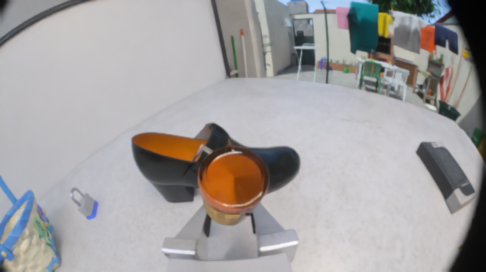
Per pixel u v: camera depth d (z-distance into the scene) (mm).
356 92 434
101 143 444
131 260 135
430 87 1367
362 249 95
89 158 402
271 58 4019
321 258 109
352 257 94
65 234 152
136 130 499
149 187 251
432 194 76
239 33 1120
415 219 76
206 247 95
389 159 173
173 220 189
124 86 467
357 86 2798
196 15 593
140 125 532
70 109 324
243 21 1025
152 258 140
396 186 130
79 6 212
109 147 435
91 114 393
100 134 435
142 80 517
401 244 68
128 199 231
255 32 1091
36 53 160
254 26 1072
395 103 318
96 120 413
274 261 58
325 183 188
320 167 215
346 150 227
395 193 123
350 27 1306
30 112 198
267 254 70
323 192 177
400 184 128
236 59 1308
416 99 1762
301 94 481
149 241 161
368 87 2675
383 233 94
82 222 183
